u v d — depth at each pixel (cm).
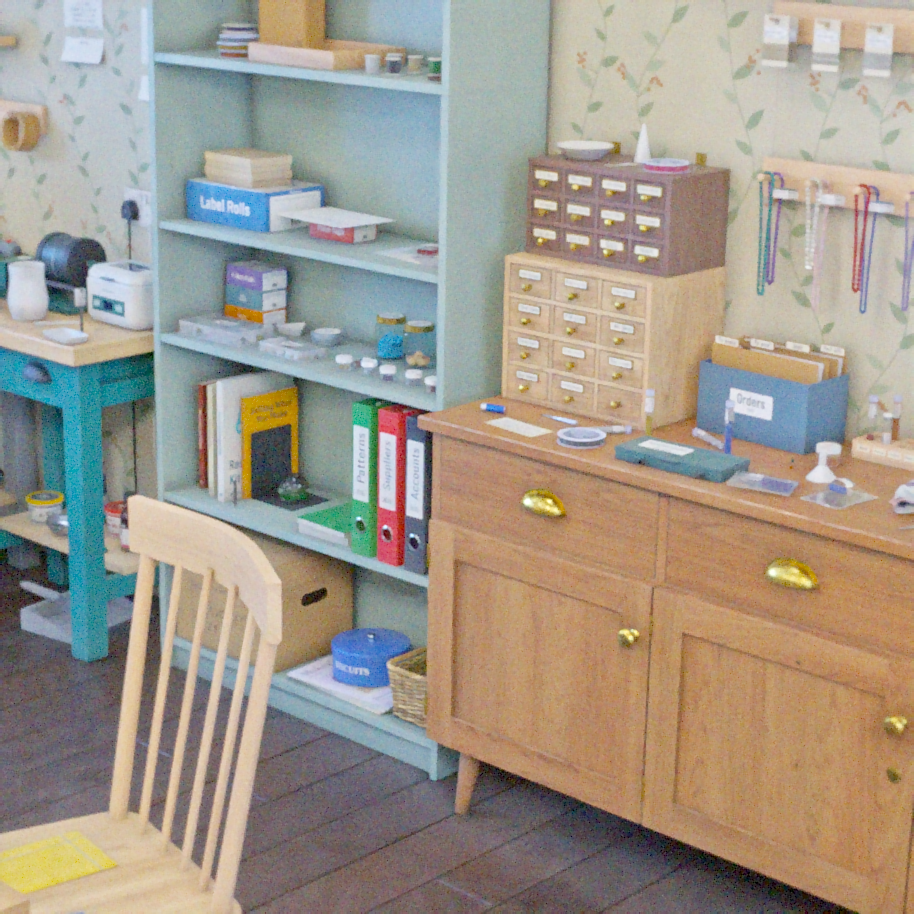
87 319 462.8
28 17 496.3
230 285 444.2
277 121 438.8
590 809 393.5
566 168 366.7
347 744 420.6
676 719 340.6
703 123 365.8
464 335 383.1
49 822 383.6
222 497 440.3
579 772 358.4
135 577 467.2
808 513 315.2
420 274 380.5
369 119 419.7
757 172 359.9
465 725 376.1
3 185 517.0
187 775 404.6
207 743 267.6
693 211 357.9
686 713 339.8
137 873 270.1
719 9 358.7
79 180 495.0
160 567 453.1
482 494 364.2
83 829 282.1
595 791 356.7
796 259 357.9
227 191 423.1
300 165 436.6
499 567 362.1
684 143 369.5
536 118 385.8
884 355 349.4
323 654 446.1
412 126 411.7
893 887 316.8
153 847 277.3
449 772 407.0
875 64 333.6
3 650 467.1
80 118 490.0
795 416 346.5
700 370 359.3
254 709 253.1
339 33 420.8
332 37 422.4
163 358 439.4
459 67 367.0
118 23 473.2
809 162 350.5
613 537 344.9
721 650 332.0
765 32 345.2
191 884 267.4
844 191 346.5
